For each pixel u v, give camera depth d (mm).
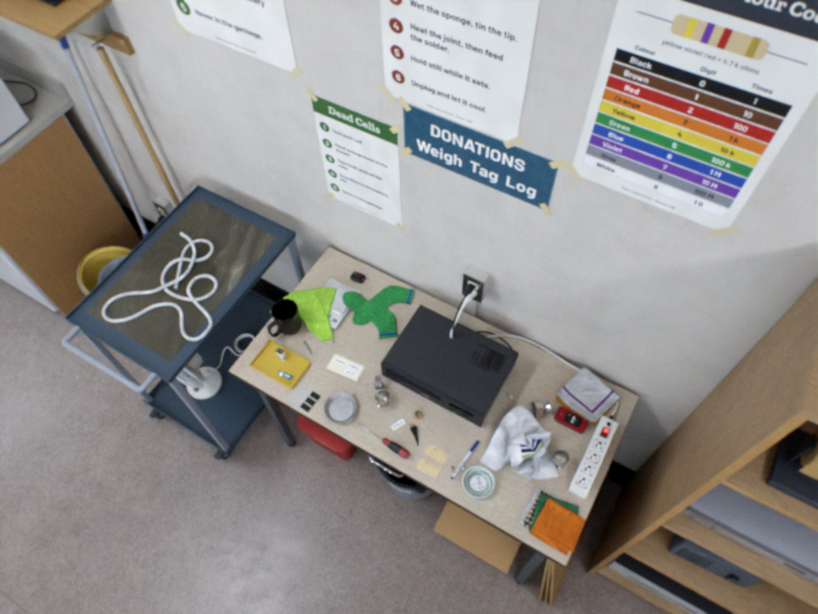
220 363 2796
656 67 1157
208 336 2076
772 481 1330
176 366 2019
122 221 3110
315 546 2498
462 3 1269
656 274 1573
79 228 2894
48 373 2916
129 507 2589
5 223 2550
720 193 1292
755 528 1638
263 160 2151
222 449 2577
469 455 1918
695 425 1793
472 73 1392
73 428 2773
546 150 1453
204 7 1697
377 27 1436
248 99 1921
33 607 2396
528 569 2162
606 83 1237
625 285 1666
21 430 2772
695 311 1601
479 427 1971
